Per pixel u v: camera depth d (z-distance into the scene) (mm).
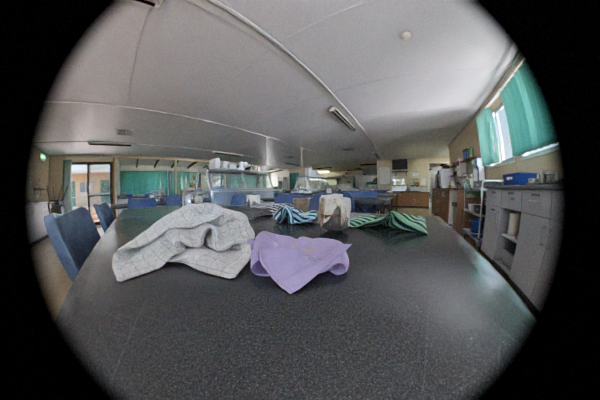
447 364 51
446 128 2825
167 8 556
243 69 1569
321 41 1188
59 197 2086
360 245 307
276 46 1250
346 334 102
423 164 6364
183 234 244
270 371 72
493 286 98
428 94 1788
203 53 1187
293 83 1947
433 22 662
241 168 3698
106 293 105
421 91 1765
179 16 674
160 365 58
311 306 141
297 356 85
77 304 68
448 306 102
